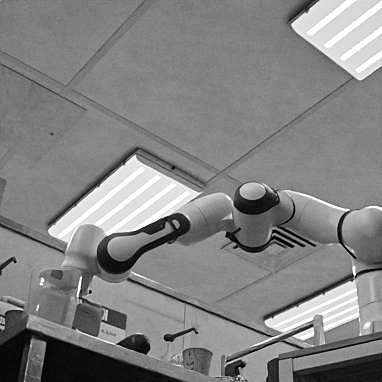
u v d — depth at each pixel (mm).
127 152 4126
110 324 2095
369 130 3848
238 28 3286
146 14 3241
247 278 5357
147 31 3330
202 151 4084
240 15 3217
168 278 5417
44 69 3575
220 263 5180
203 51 3423
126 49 3436
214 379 1460
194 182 4279
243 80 3579
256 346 2127
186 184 4236
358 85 3557
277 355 2549
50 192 4514
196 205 1698
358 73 3372
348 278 5284
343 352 1285
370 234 1502
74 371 1386
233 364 1982
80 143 4076
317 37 3195
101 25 3309
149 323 2209
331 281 5344
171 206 4430
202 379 1437
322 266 5152
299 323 5819
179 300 2352
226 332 2428
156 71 3556
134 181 4226
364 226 1510
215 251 5036
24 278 1972
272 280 5367
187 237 1647
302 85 3584
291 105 3716
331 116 3770
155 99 3732
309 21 3118
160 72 3560
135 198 4376
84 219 4612
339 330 6115
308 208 1656
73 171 4310
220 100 3714
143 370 1356
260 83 3590
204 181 4331
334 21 3106
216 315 2437
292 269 5209
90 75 3600
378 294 1463
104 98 3743
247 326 2510
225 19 3243
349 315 5658
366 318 1450
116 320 2119
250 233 1684
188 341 2281
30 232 2060
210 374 2274
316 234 1641
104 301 2131
